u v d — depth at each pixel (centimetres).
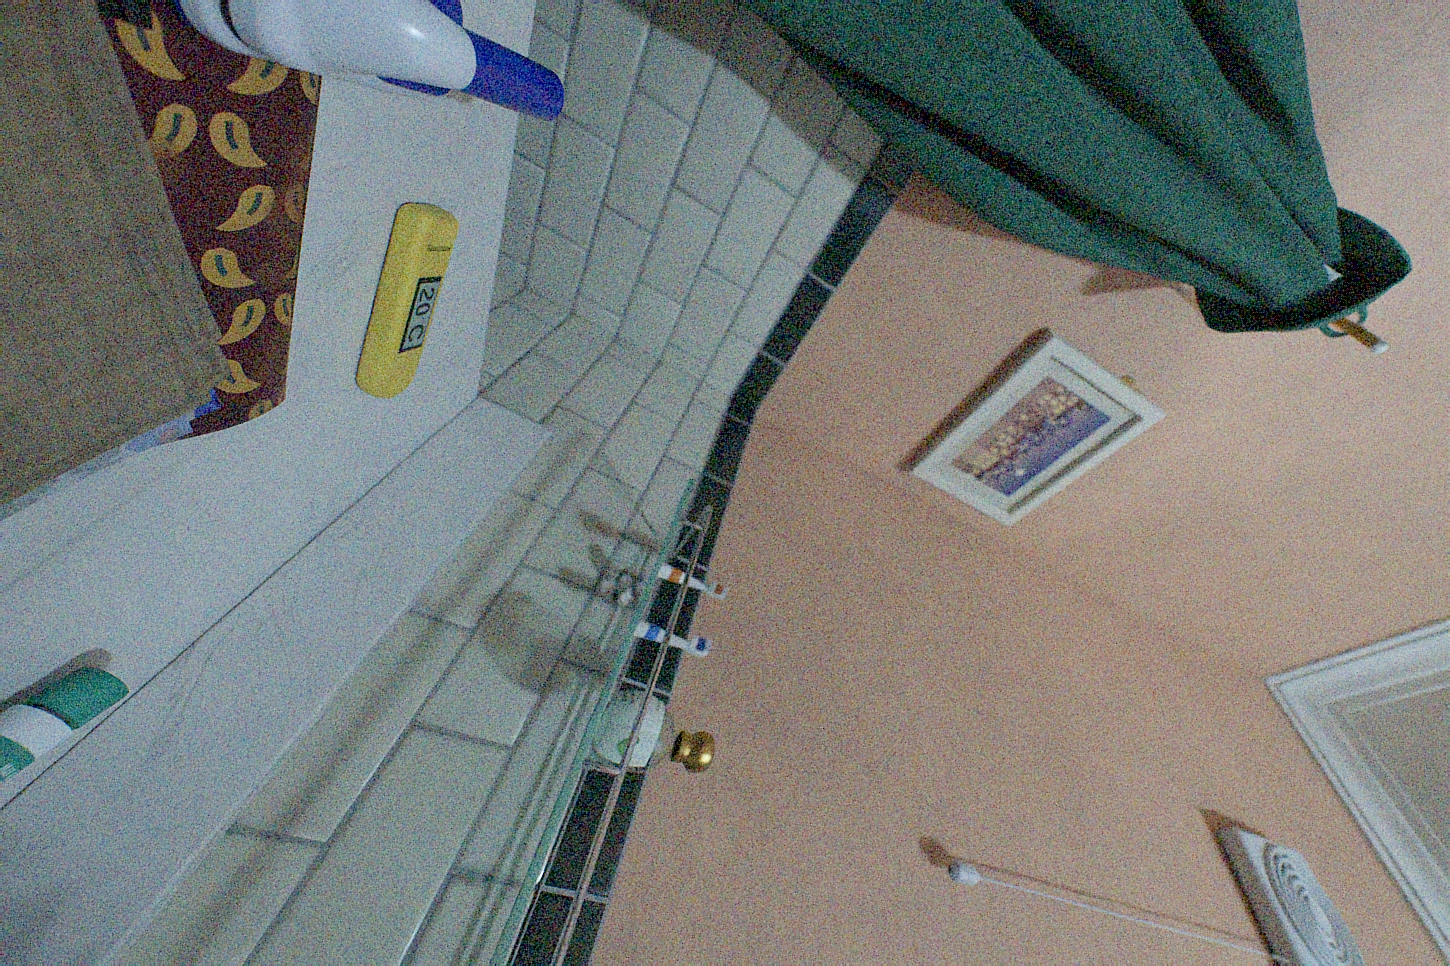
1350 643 115.8
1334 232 48.6
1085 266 66.4
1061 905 55.7
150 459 23.2
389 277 31.4
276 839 29.9
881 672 64.0
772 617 60.7
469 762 36.7
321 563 38.1
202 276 21.2
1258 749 103.6
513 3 30.9
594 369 71.6
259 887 28.4
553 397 64.1
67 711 22.9
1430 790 103.4
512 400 60.3
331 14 17.1
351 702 35.4
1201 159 44.7
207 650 32.0
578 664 45.1
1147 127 44.9
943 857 52.1
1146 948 57.8
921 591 79.2
